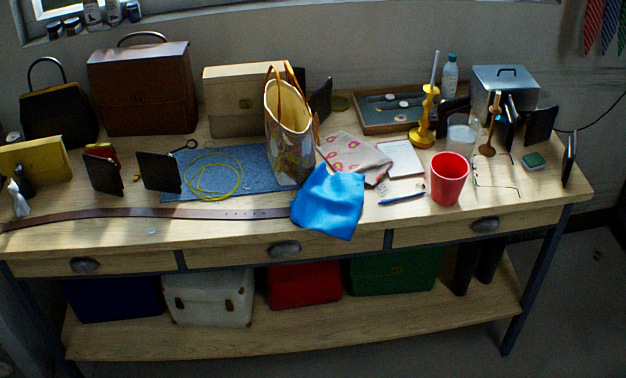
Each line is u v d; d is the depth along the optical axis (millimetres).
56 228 1225
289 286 1658
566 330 1898
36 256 1176
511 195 1277
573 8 1571
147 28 1473
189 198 1297
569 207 1348
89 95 1581
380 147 1429
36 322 1404
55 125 1427
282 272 1644
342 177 1293
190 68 1453
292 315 1696
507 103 1428
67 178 1360
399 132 1494
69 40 1449
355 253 1341
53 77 1517
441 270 1817
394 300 1728
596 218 2278
